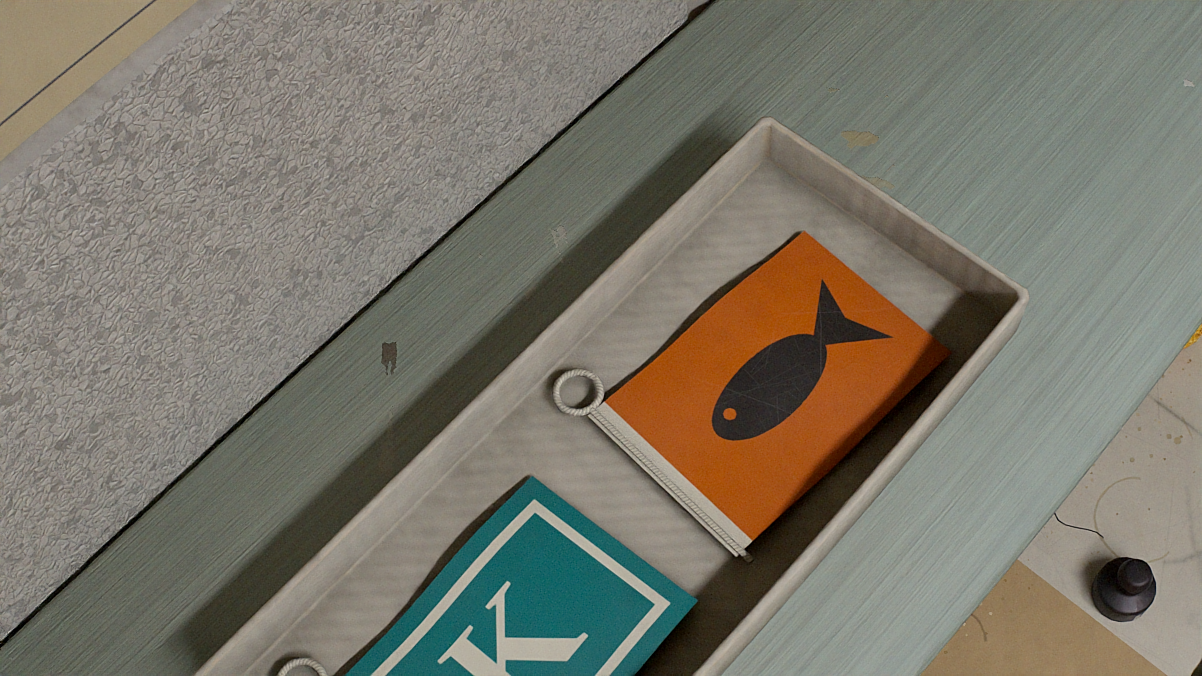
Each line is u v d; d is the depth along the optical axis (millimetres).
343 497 419
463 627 392
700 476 409
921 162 464
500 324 444
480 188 467
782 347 426
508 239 459
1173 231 445
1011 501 405
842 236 449
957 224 451
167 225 357
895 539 402
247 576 408
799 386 420
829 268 441
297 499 419
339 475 422
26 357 344
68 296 343
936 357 423
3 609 398
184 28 322
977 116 471
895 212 433
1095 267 441
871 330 428
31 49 253
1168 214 449
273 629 389
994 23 490
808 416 417
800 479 408
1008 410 419
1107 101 472
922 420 396
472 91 428
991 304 430
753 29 495
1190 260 440
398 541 408
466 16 402
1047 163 461
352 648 393
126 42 271
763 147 458
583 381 430
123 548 414
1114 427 415
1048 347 428
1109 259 442
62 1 252
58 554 404
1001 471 410
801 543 401
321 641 395
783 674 385
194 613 403
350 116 389
